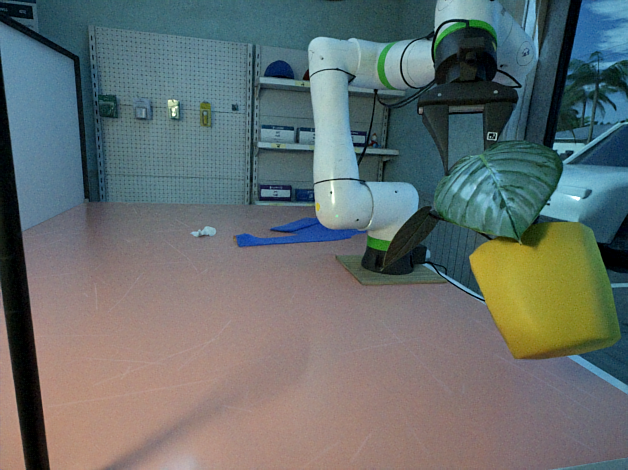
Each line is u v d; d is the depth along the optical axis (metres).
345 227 1.042
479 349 0.734
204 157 2.508
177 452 0.455
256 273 1.080
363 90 2.377
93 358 0.632
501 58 0.736
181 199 2.539
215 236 1.457
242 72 2.437
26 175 1.395
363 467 0.449
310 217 1.940
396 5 2.597
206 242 1.367
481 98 0.621
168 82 2.359
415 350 0.717
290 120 2.572
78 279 0.961
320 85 1.030
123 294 0.888
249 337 0.728
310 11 2.489
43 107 1.528
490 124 0.604
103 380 0.578
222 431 0.491
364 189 1.040
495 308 0.499
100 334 0.708
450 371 0.655
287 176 2.656
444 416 0.543
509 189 0.489
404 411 0.549
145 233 1.441
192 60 2.360
